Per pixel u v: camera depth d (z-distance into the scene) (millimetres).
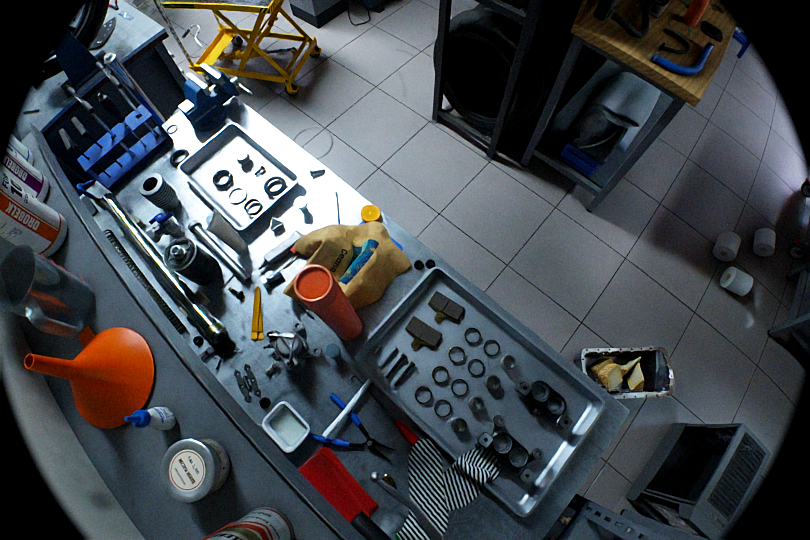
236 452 420
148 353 458
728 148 2074
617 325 1701
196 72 2227
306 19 2494
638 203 1935
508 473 703
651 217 1905
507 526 669
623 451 1502
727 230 1869
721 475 1059
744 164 2031
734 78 2318
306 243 845
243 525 327
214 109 1014
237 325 822
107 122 1371
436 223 1912
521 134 2108
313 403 760
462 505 684
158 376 453
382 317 822
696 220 1893
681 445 1395
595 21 1209
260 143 961
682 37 1192
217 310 835
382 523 677
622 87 1918
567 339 1685
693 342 1659
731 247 1704
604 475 1470
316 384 774
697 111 2180
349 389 769
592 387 758
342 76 2304
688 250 1830
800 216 1899
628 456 1493
